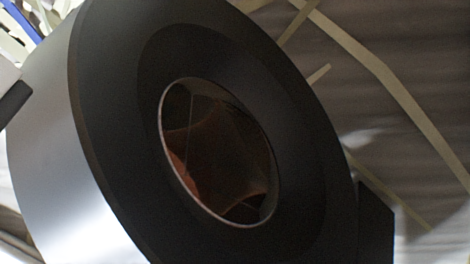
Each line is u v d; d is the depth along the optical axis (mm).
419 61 106
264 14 122
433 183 108
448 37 102
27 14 153
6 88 61
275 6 120
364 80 113
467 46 100
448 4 101
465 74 101
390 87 110
